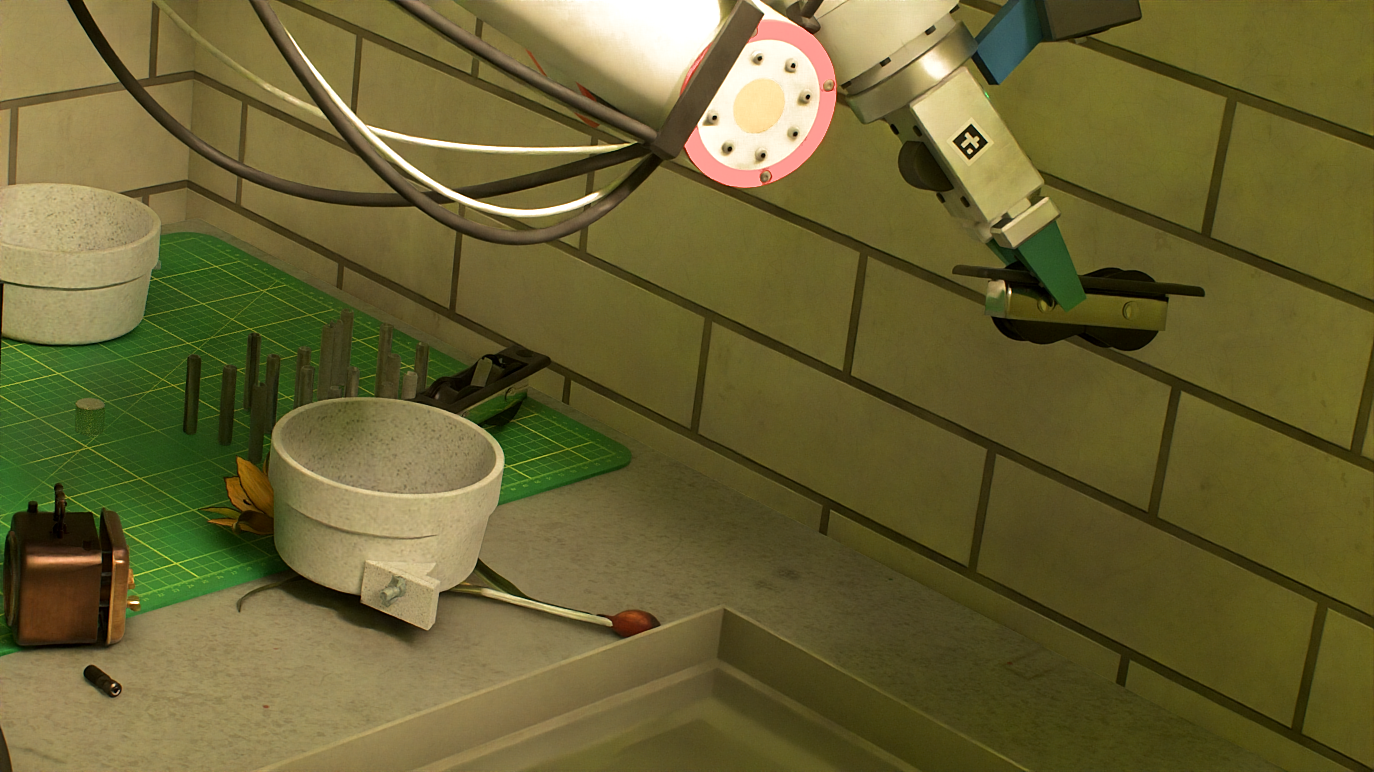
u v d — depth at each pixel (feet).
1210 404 5.940
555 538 6.242
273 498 5.993
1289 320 5.782
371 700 5.564
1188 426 5.984
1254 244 5.802
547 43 4.705
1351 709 5.859
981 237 5.420
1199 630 6.062
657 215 6.843
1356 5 5.559
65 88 7.594
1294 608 5.901
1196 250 5.892
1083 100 6.002
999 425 6.301
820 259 6.542
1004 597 6.381
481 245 7.252
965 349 6.322
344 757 5.206
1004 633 6.095
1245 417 5.891
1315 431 5.792
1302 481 5.833
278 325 7.041
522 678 5.462
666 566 6.186
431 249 7.375
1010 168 5.223
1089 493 6.179
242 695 5.527
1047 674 5.959
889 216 6.390
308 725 5.459
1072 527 6.225
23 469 6.224
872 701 5.589
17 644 5.581
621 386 7.026
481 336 7.315
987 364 6.291
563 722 5.552
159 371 6.734
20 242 7.031
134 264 6.783
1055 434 6.208
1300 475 5.833
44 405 6.509
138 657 5.608
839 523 6.653
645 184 6.849
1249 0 5.707
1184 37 5.818
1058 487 6.229
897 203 6.369
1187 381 5.965
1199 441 5.974
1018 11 5.290
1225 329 5.883
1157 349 5.998
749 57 4.782
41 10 7.466
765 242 6.639
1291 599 5.902
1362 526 5.763
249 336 6.539
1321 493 5.809
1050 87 6.049
